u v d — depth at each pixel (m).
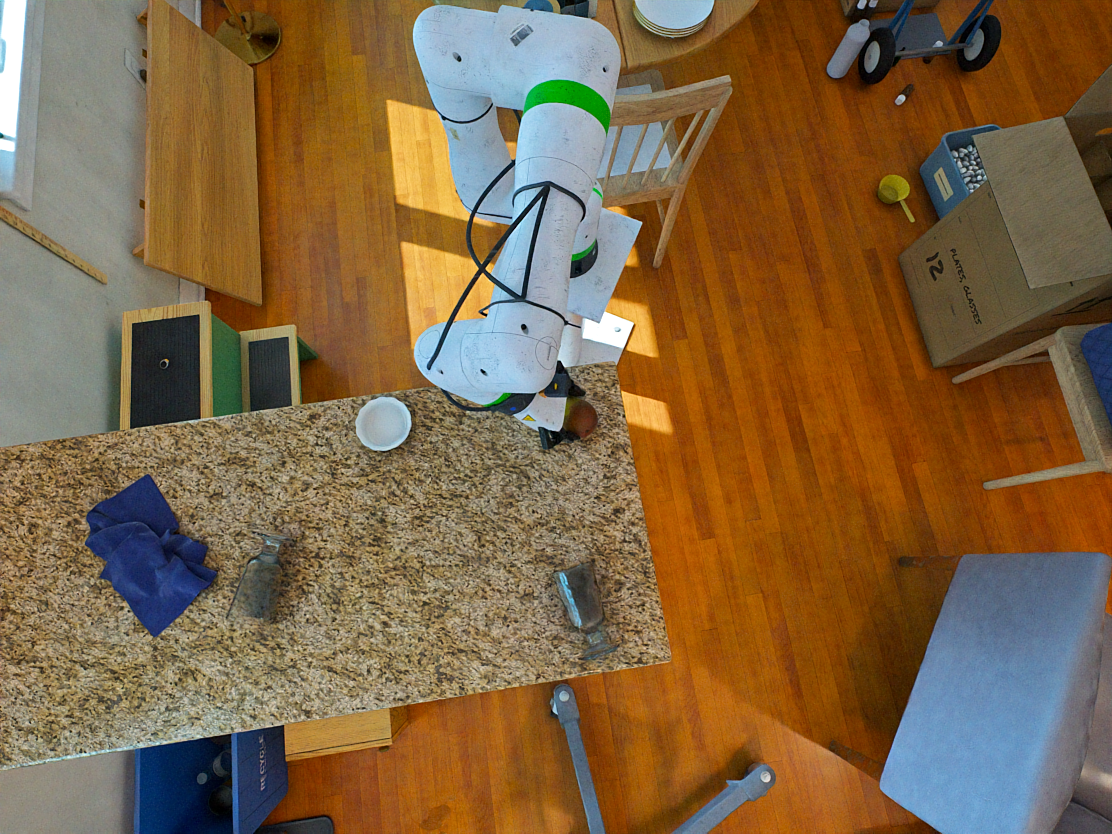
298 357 1.923
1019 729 1.208
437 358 0.799
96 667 1.012
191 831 1.594
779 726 1.817
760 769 1.693
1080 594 1.235
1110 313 1.747
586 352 2.097
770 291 2.171
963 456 2.025
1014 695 1.258
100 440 1.108
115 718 0.993
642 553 1.062
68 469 1.094
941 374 2.096
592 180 0.785
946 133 2.140
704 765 1.790
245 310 2.143
